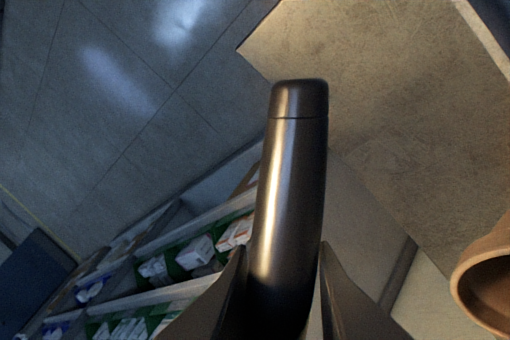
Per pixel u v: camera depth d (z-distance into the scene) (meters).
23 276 3.885
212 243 1.251
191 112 1.619
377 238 0.870
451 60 0.262
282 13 0.321
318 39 0.317
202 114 1.588
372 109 0.329
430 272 0.807
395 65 0.291
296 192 0.122
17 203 3.915
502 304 0.292
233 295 0.138
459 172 0.314
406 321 0.774
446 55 0.262
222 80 1.407
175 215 1.863
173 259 1.435
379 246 0.867
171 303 0.969
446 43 0.257
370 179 0.379
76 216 3.202
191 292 0.879
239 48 0.372
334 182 0.867
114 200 2.600
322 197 0.124
